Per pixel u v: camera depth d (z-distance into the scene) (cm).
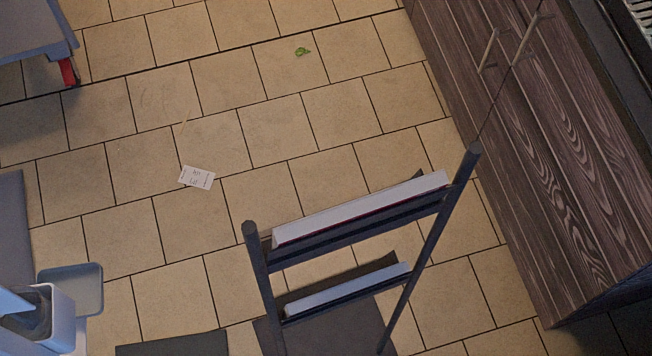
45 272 105.7
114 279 188.7
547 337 183.6
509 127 161.9
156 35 221.9
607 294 142.6
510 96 156.7
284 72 216.8
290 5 227.5
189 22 224.2
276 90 214.0
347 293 102.8
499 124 167.2
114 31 222.4
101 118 209.2
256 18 225.2
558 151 141.2
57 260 190.7
